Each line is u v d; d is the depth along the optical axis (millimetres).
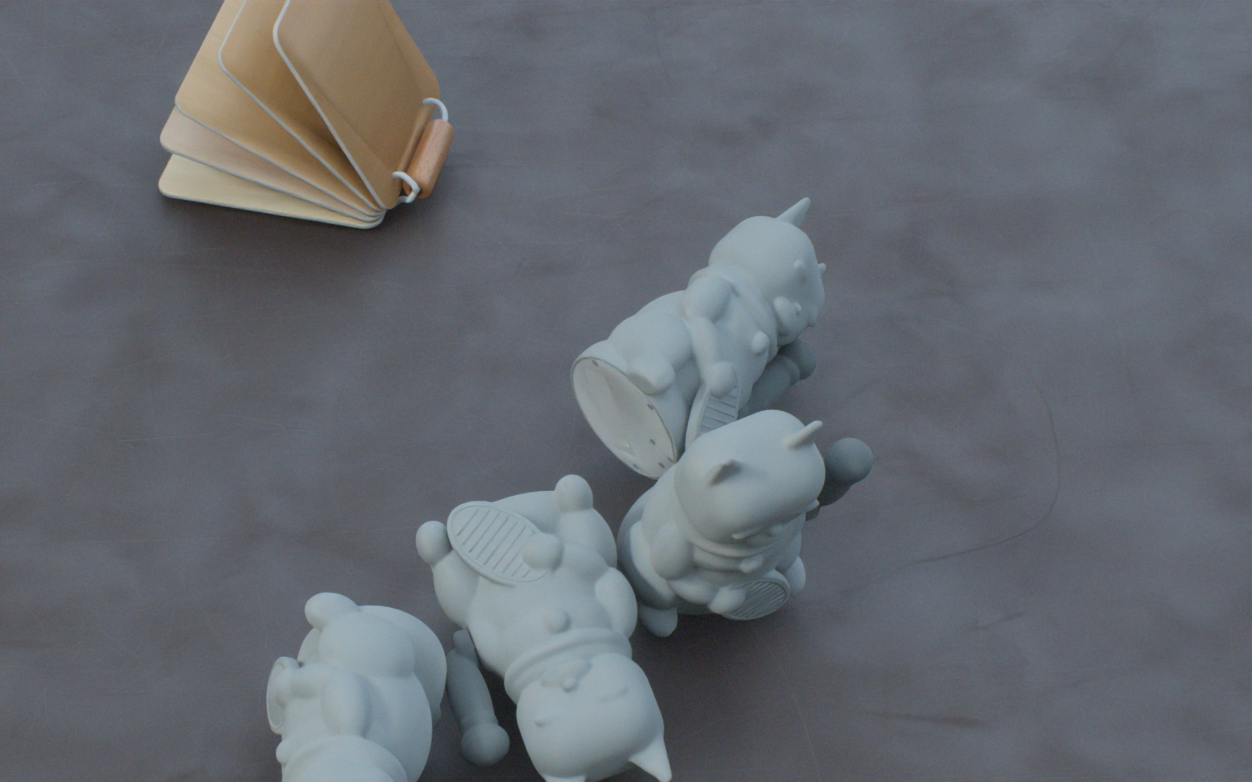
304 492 1458
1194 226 1567
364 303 1551
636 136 1637
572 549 1316
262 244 1587
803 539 1423
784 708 1351
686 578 1325
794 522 1312
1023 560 1408
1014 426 1470
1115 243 1560
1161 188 1589
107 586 1420
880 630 1381
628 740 1280
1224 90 1644
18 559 1434
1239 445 1454
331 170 1559
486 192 1609
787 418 1277
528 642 1303
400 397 1501
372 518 1444
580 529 1329
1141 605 1385
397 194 1581
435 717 1313
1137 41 1677
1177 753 1324
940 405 1482
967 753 1329
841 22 1700
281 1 1579
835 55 1679
